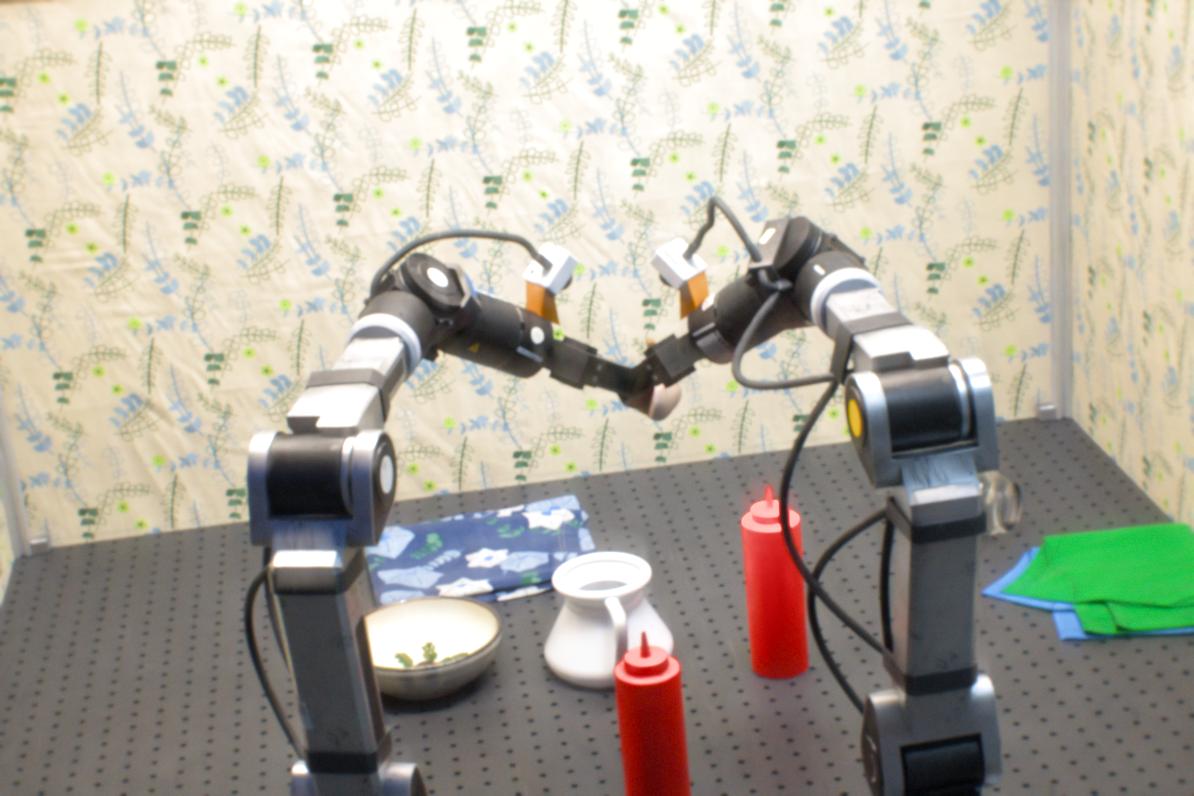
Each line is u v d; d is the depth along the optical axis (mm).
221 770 2033
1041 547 2276
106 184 2417
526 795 1942
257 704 2147
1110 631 2119
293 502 1520
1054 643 2120
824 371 2604
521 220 2491
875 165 2522
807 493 2504
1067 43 2481
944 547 1533
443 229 2483
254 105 2407
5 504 2510
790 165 2509
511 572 2344
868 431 1521
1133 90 2305
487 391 2558
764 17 2446
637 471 2608
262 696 2166
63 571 2487
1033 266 2591
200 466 2545
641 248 2521
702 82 2462
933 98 2504
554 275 1802
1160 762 1906
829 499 2483
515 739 2036
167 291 2467
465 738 2046
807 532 2405
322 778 1580
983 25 2482
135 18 2359
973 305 2598
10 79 2365
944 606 1561
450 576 2354
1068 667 2074
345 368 1599
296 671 1537
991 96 2512
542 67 2433
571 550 2407
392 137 2439
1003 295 2599
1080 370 2591
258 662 1704
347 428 1525
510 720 2070
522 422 2577
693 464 2613
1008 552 2315
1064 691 2032
